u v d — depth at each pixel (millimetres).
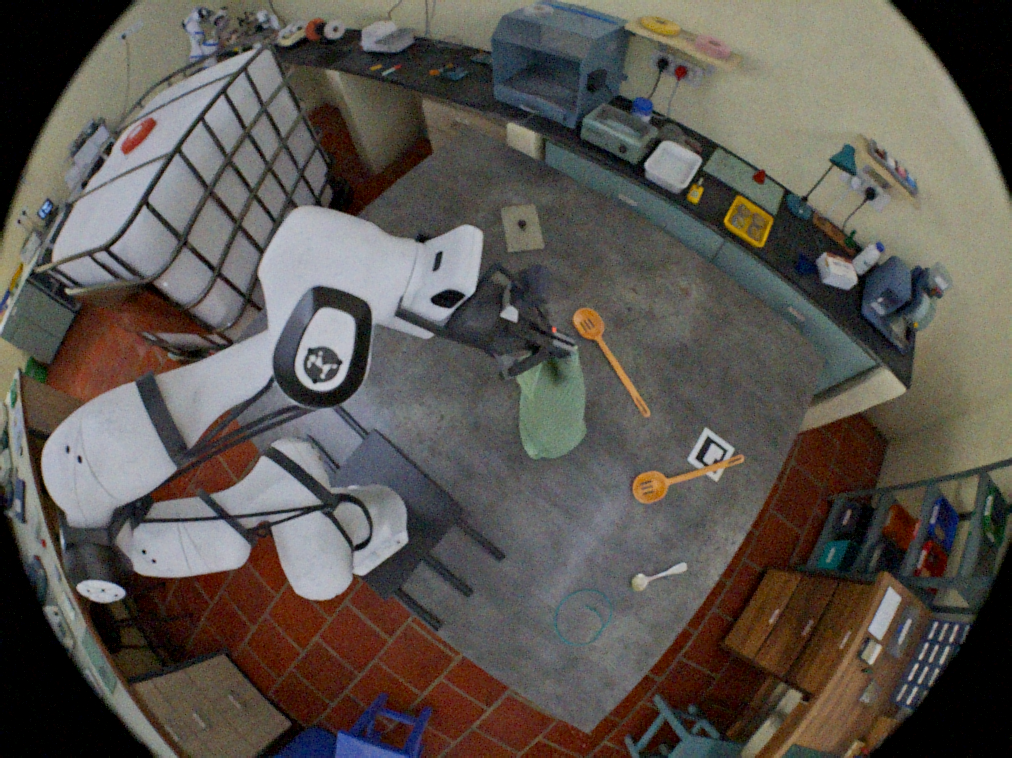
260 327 1034
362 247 308
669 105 1158
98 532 216
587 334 988
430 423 931
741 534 815
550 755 1162
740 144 1120
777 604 1124
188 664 980
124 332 1925
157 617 1308
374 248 315
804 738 528
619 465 887
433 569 799
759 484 854
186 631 1304
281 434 926
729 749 789
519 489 876
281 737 1136
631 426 917
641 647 738
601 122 1078
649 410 928
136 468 231
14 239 1154
